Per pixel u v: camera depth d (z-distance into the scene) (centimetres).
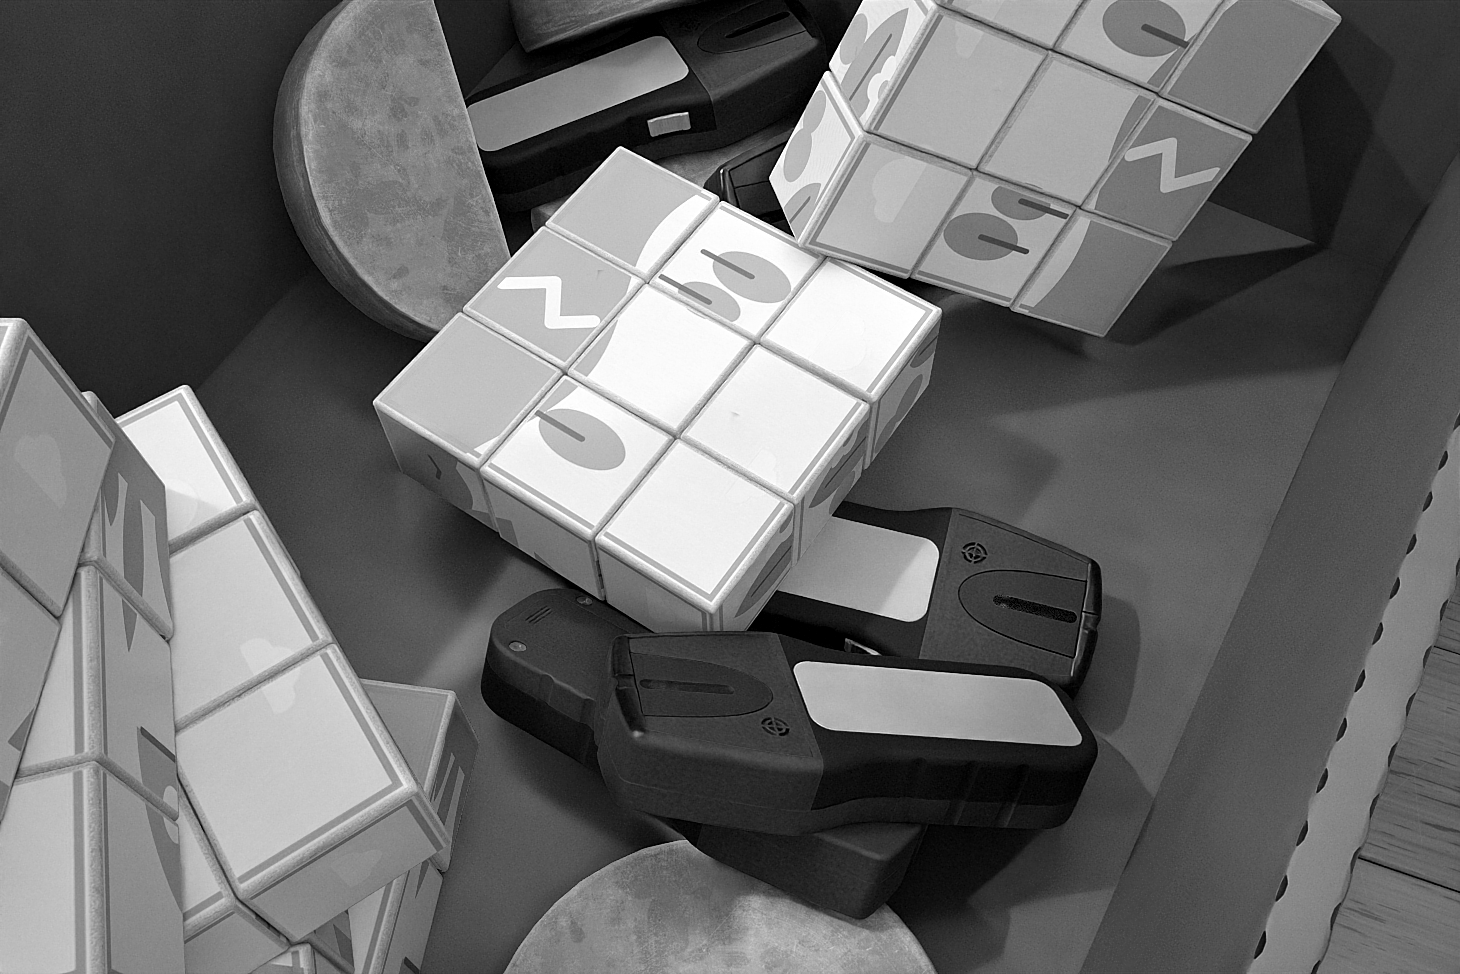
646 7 53.9
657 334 47.0
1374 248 56.5
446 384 46.1
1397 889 45.0
